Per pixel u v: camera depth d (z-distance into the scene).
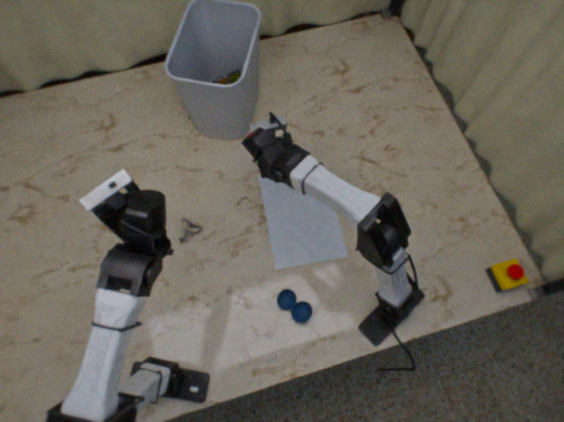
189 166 1.242
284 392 1.694
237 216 1.179
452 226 1.173
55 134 1.282
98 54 1.308
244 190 1.212
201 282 1.103
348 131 1.296
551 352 1.765
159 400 0.990
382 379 1.717
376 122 1.310
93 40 1.254
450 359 1.750
